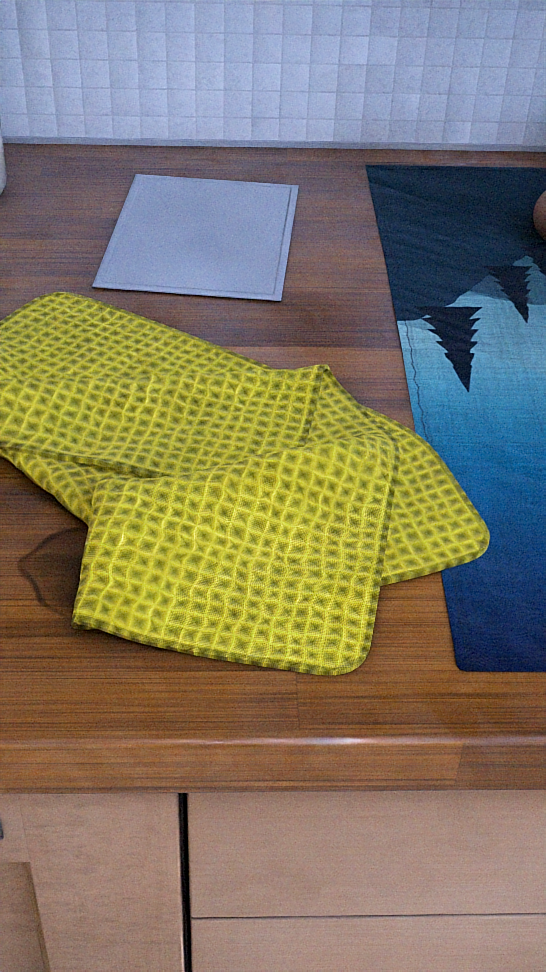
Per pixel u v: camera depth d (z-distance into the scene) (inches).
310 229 34.62
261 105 37.89
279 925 26.10
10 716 20.88
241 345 29.93
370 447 25.50
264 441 26.43
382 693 21.54
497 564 24.14
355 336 30.41
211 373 28.73
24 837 23.50
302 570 23.53
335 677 21.79
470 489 25.90
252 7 35.85
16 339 29.56
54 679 21.55
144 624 22.29
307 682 21.68
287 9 35.92
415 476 26.02
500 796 23.07
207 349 29.50
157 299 31.45
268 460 24.72
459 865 24.69
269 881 24.87
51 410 26.42
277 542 24.01
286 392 27.65
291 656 21.99
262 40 36.51
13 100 37.53
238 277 32.27
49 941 26.24
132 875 24.55
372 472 25.20
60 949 26.49
